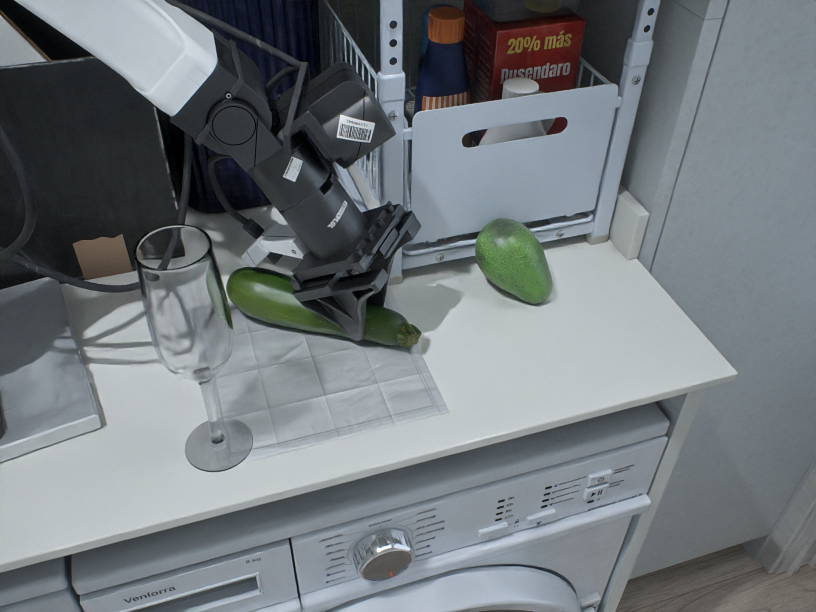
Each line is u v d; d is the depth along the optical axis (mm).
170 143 1050
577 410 706
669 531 1390
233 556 708
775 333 1075
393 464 662
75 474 646
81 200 772
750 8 706
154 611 739
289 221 654
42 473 646
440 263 863
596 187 836
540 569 936
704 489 1324
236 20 780
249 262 743
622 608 1540
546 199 824
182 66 540
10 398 683
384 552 734
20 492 632
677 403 793
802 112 813
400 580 806
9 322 756
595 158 809
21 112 699
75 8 506
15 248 561
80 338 767
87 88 703
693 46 720
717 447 1240
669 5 741
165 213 811
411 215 682
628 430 794
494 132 792
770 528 1533
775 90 781
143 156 763
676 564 1613
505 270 779
